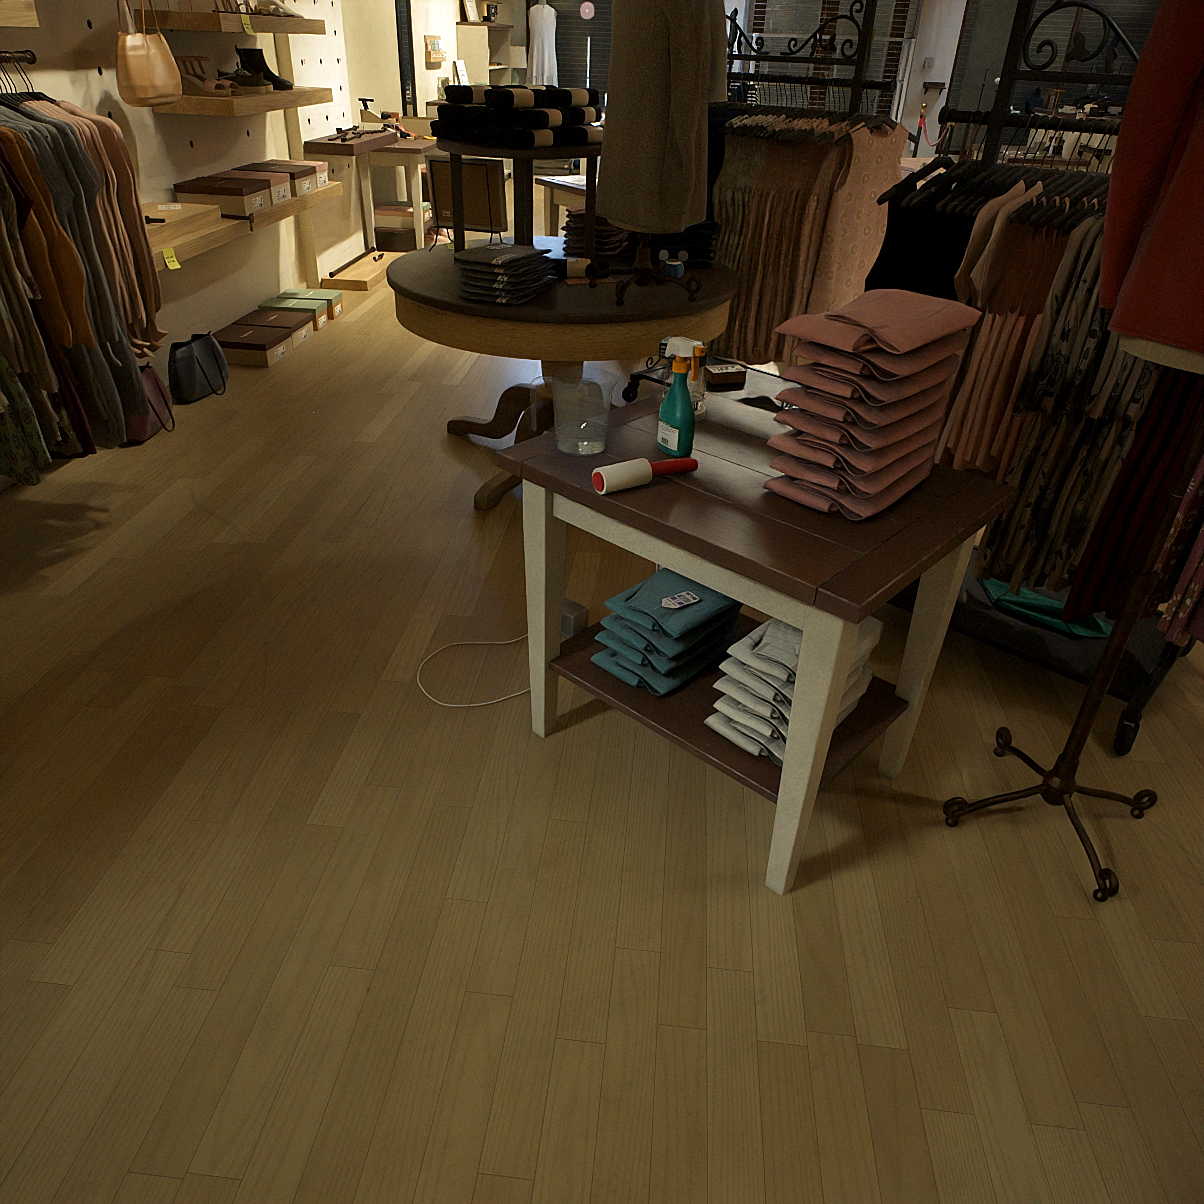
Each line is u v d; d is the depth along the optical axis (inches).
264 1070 56.21
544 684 80.25
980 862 72.51
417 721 85.23
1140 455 78.41
